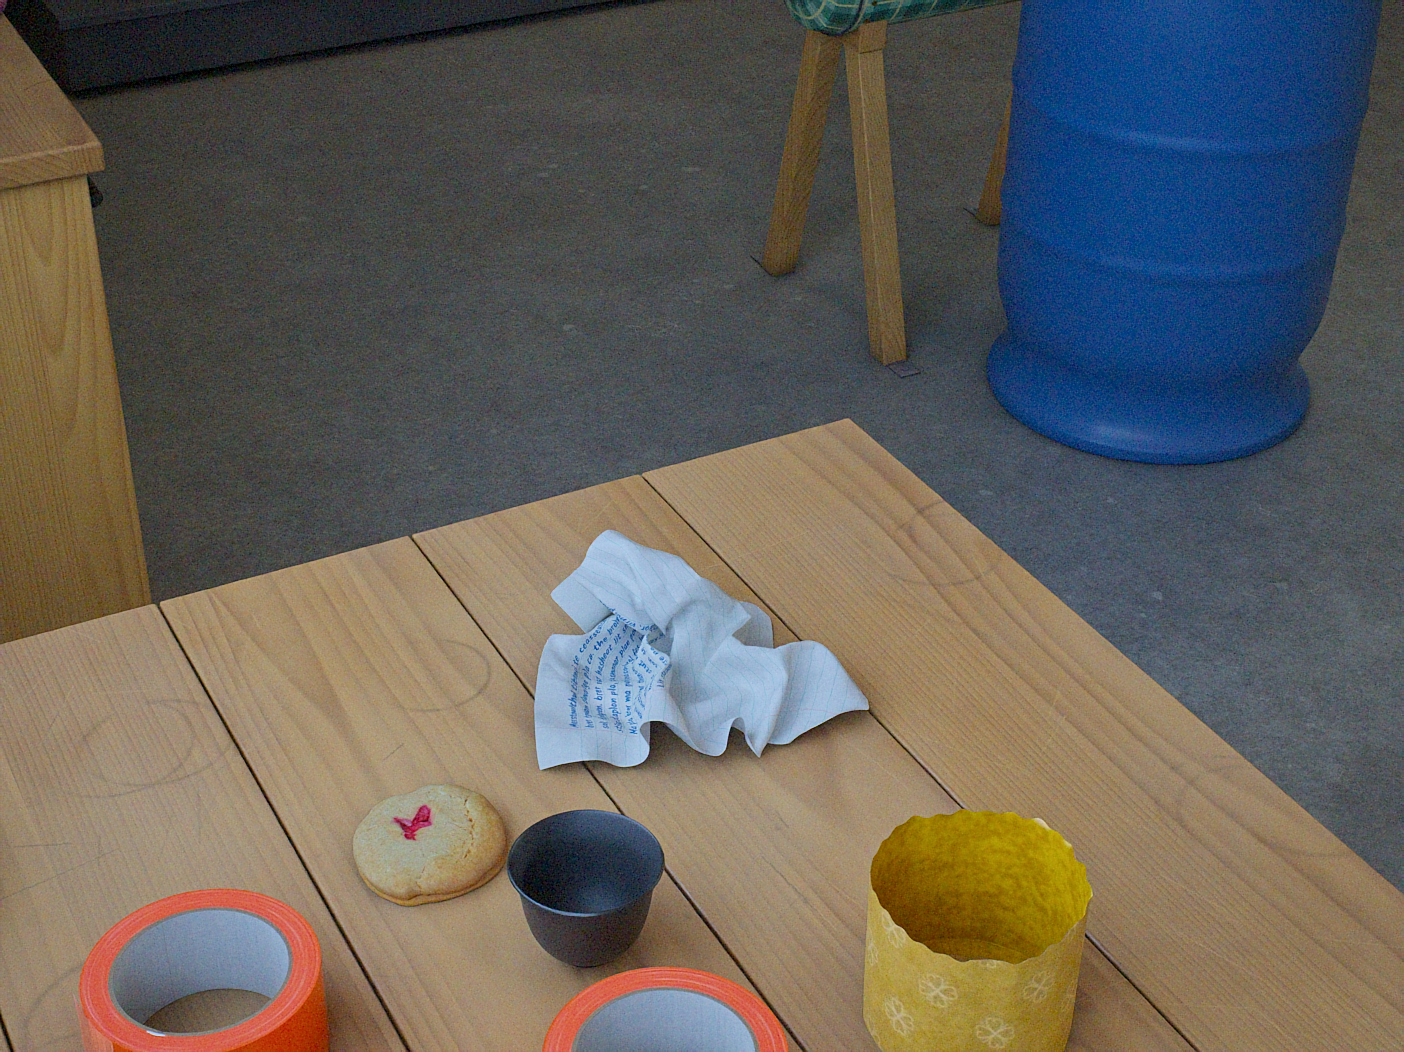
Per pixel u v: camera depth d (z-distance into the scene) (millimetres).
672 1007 965
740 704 1197
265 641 1258
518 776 1159
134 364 3182
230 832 1118
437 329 3285
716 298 3382
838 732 1193
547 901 1051
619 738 1176
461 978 1033
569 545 1346
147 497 2879
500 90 4089
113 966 967
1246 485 2938
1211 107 2696
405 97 4055
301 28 4156
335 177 3747
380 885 1073
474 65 4195
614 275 3445
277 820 1127
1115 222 2813
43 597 2063
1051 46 2785
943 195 3716
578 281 3426
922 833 1016
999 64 4233
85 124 1893
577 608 1237
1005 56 4270
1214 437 2976
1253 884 1095
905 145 3894
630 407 3094
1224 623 2667
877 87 3077
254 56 4138
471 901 1077
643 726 1157
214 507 2860
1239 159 2731
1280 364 2959
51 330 1934
